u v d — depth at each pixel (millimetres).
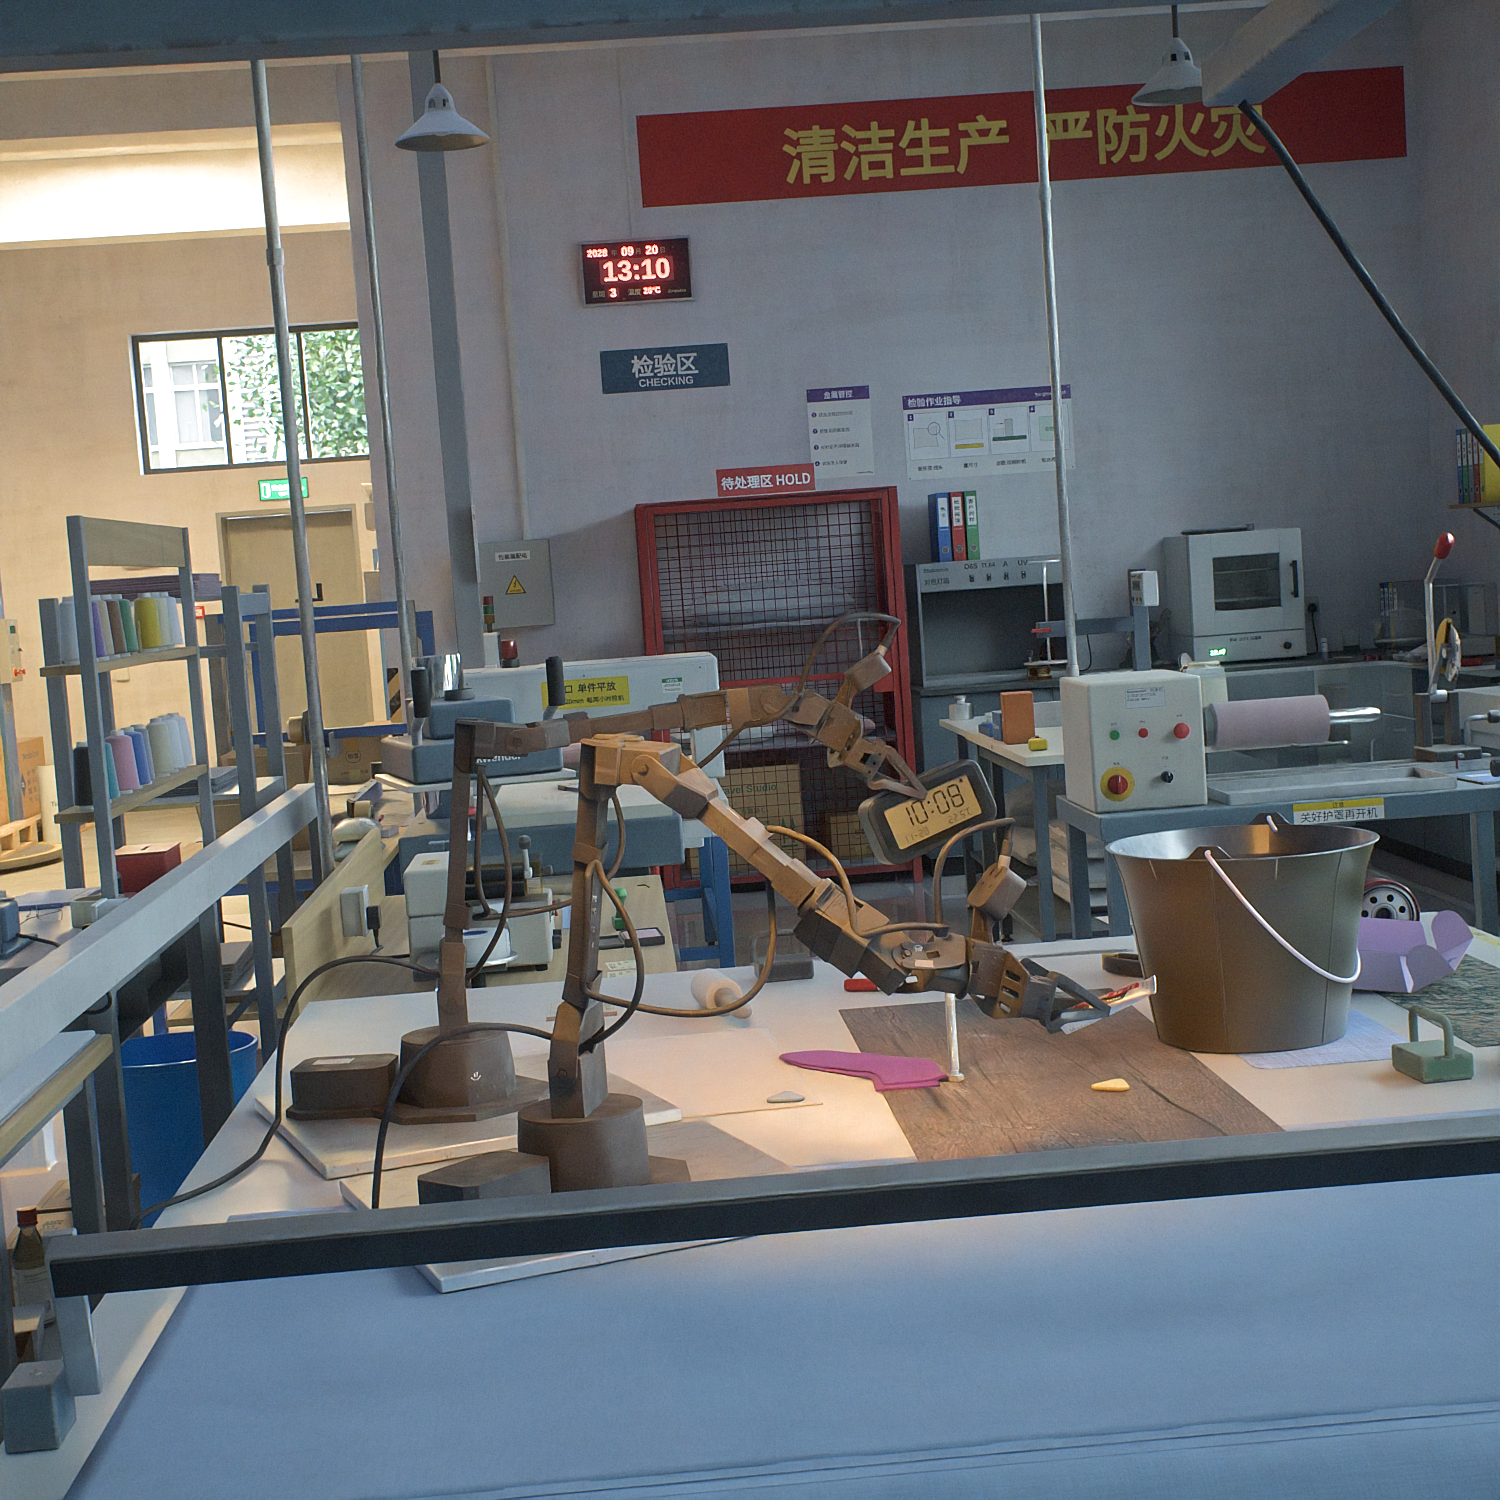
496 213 10951
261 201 13717
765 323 11060
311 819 5744
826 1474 1372
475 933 3928
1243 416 11221
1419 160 11155
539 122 10932
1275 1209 2149
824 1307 1959
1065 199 11097
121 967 3503
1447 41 10702
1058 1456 1375
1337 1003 2805
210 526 16990
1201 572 10745
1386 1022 2914
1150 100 8535
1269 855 3005
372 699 17148
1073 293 11132
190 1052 5384
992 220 11085
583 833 2273
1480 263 10494
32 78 9549
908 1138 2494
